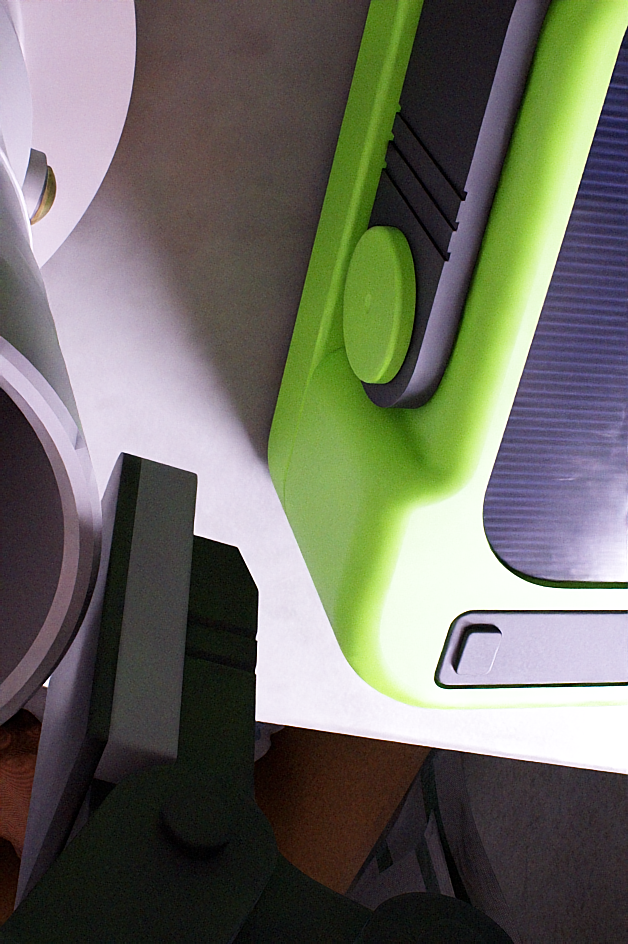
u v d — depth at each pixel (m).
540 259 0.204
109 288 0.245
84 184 0.227
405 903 0.117
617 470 0.226
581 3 0.188
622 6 0.188
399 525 0.221
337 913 0.121
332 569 0.233
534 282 0.205
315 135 0.239
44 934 0.104
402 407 0.223
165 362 0.254
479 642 0.235
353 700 0.301
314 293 0.244
